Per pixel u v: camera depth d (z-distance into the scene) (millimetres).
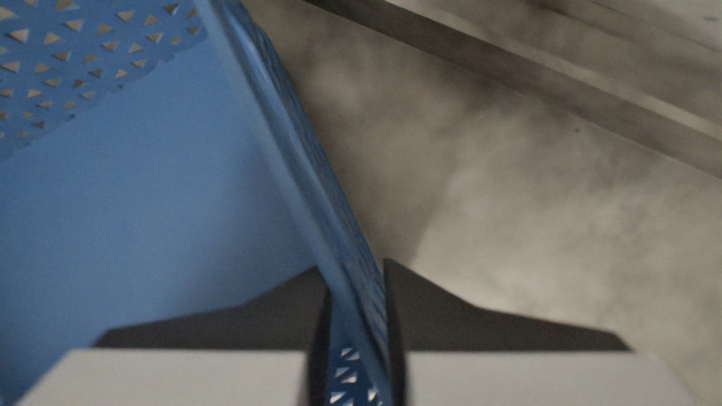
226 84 211
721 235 180
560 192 191
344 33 207
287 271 208
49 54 174
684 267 183
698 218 181
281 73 201
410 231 204
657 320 186
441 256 202
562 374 54
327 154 210
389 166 205
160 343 65
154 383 53
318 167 167
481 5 190
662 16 203
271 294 87
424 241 203
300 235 207
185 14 189
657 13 202
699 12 188
